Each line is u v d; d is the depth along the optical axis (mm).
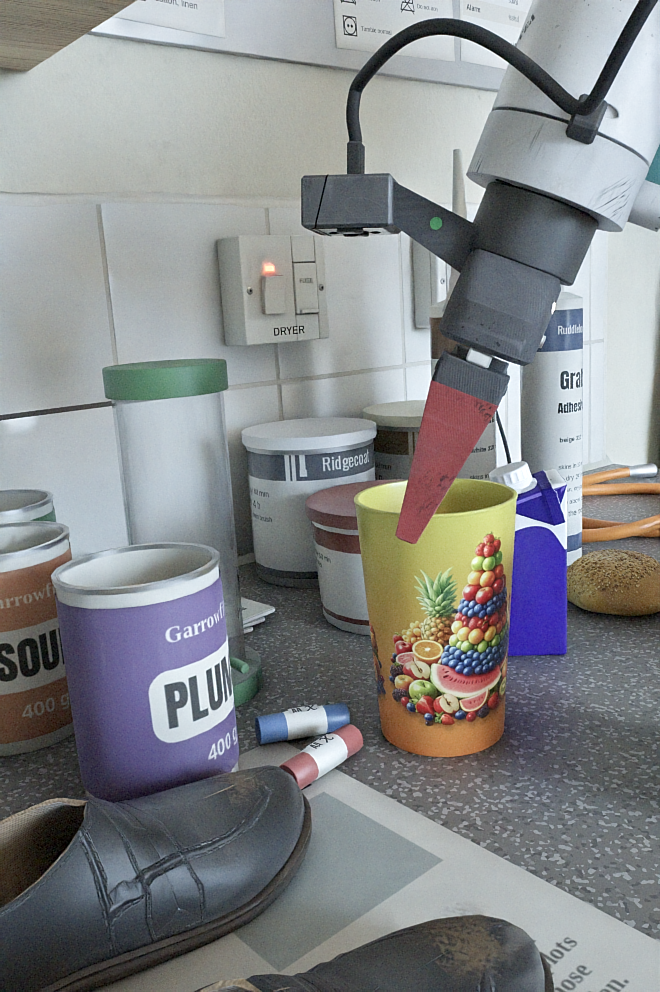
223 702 407
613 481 1008
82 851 292
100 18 511
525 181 368
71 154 642
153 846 310
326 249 790
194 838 323
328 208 400
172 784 391
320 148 778
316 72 765
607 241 1045
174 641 381
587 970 293
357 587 586
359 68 784
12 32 527
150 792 390
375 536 418
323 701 502
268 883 335
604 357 1073
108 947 295
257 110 734
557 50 359
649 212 386
